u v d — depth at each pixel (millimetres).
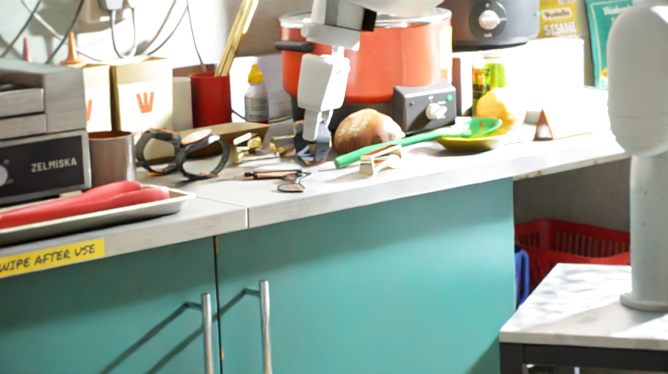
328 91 2547
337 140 2716
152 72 2673
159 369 2319
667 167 2479
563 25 3473
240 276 2386
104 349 2261
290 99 3129
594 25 3548
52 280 2200
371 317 2545
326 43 2597
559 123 2793
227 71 2934
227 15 3058
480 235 2666
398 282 2571
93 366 2253
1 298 2157
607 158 2857
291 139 2885
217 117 2909
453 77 3055
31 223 2224
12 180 2354
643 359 2373
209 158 2736
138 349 2294
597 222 3264
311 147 2802
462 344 2669
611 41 2403
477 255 2667
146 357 2303
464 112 3055
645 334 2382
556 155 2721
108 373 2269
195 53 3025
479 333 2689
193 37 2908
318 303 2479
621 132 2414
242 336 2400
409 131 2797
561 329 2420
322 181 2515
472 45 3113
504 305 2716
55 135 2390
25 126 2355
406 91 2795
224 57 2952
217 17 3045
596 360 2393
